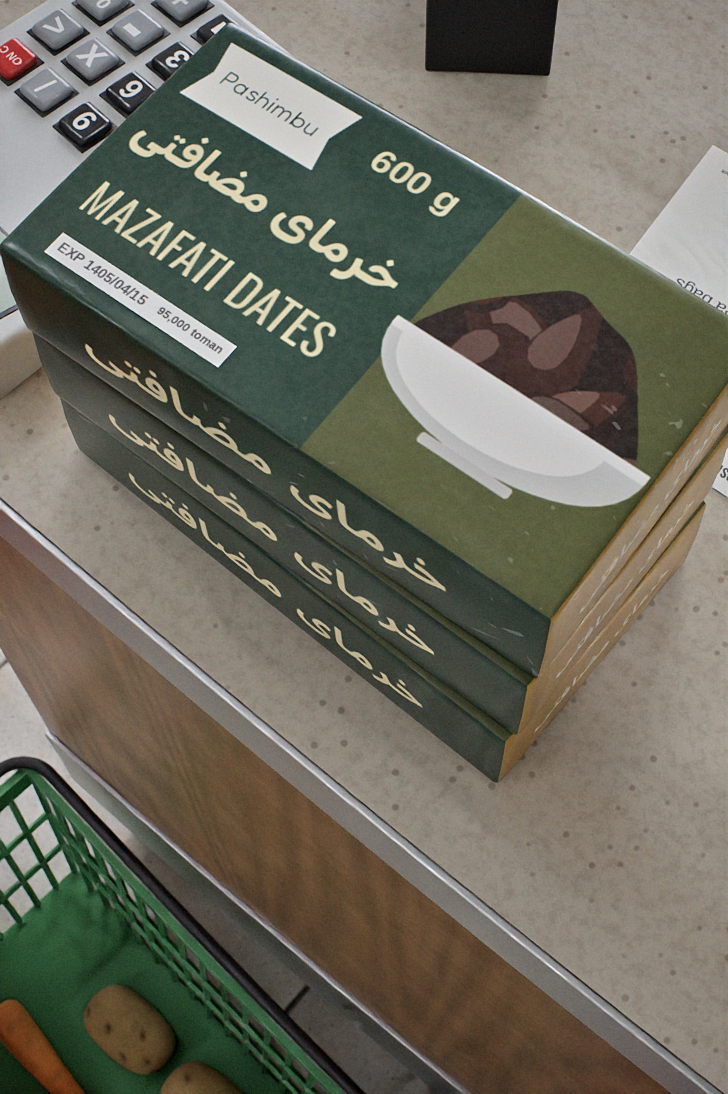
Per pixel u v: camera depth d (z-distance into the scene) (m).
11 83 0.635
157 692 0.764
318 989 1.266
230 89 0.485
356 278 0.457
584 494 0.430
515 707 0.473
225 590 0.566
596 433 0.437
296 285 0.456
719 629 0.559
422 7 0.671
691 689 0.550
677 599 0.563
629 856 0.527
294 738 0.545
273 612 0.563
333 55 0.661
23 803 1.462
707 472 0.495
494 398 0.441
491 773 0.529
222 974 1.183
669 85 0.654
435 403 0.441
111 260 0.460
